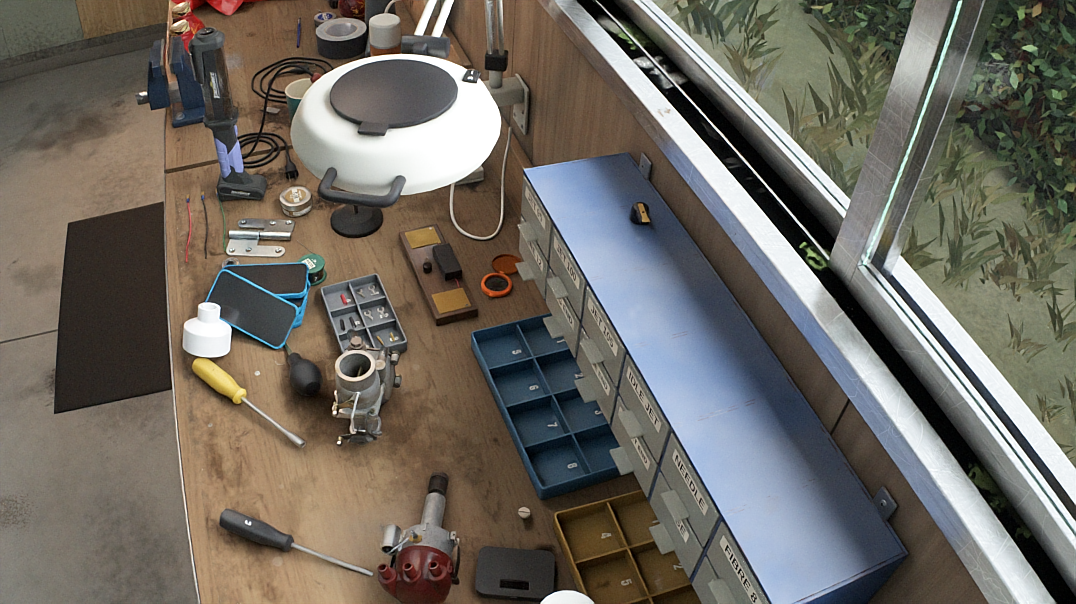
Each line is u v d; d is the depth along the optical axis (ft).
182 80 5.392
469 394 3.989
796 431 2.458
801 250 2.538
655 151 3.232
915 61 1.913
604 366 3.101
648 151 3.290
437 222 4.888
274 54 6.261
